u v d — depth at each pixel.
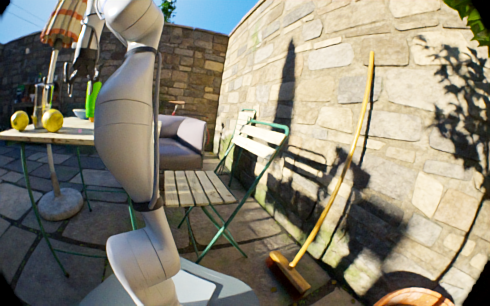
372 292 0.398
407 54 0.382
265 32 1.567
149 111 0.196
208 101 3.081
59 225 0.518
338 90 0.790
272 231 1.106
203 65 2.874
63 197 0.692
